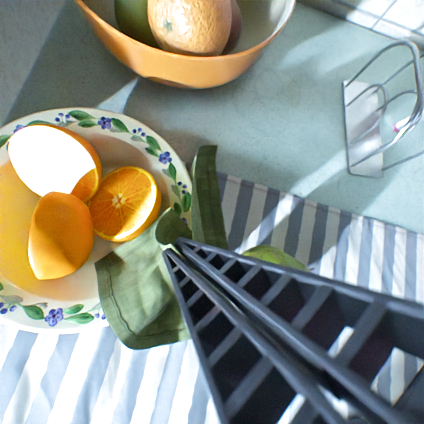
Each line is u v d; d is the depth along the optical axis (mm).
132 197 196
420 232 302
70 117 206
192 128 273
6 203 197
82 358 207
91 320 177
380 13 343
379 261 281
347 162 301
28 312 172
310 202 280
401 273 284
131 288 187
